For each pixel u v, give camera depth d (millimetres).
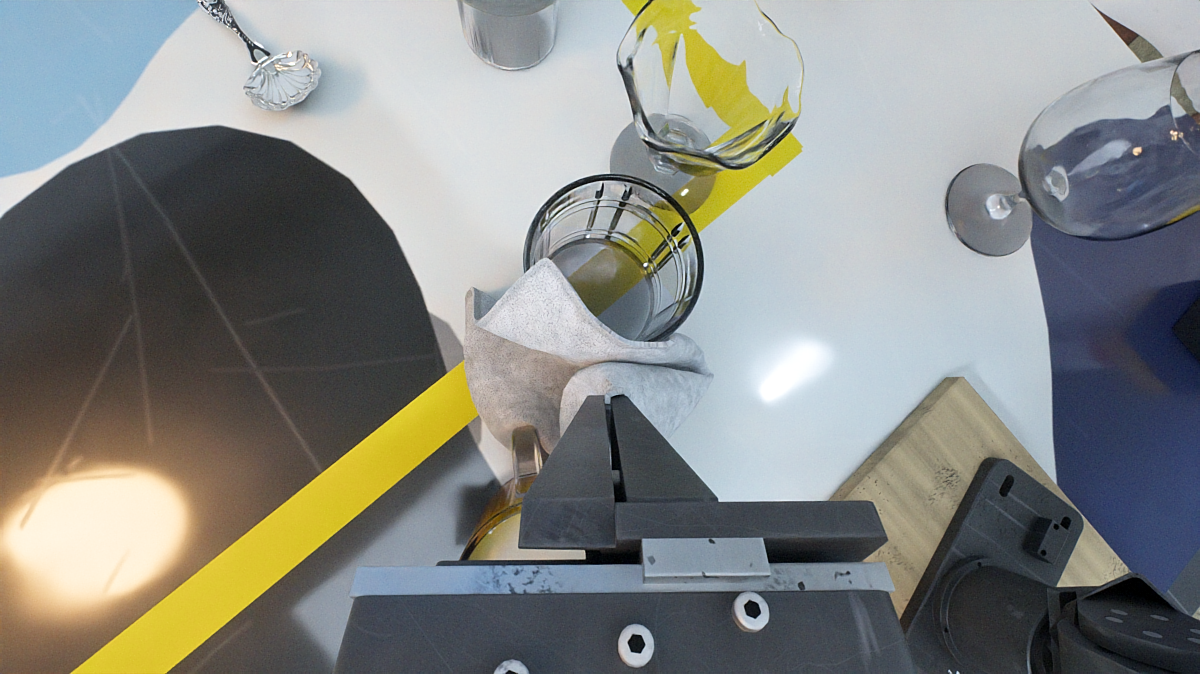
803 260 348
